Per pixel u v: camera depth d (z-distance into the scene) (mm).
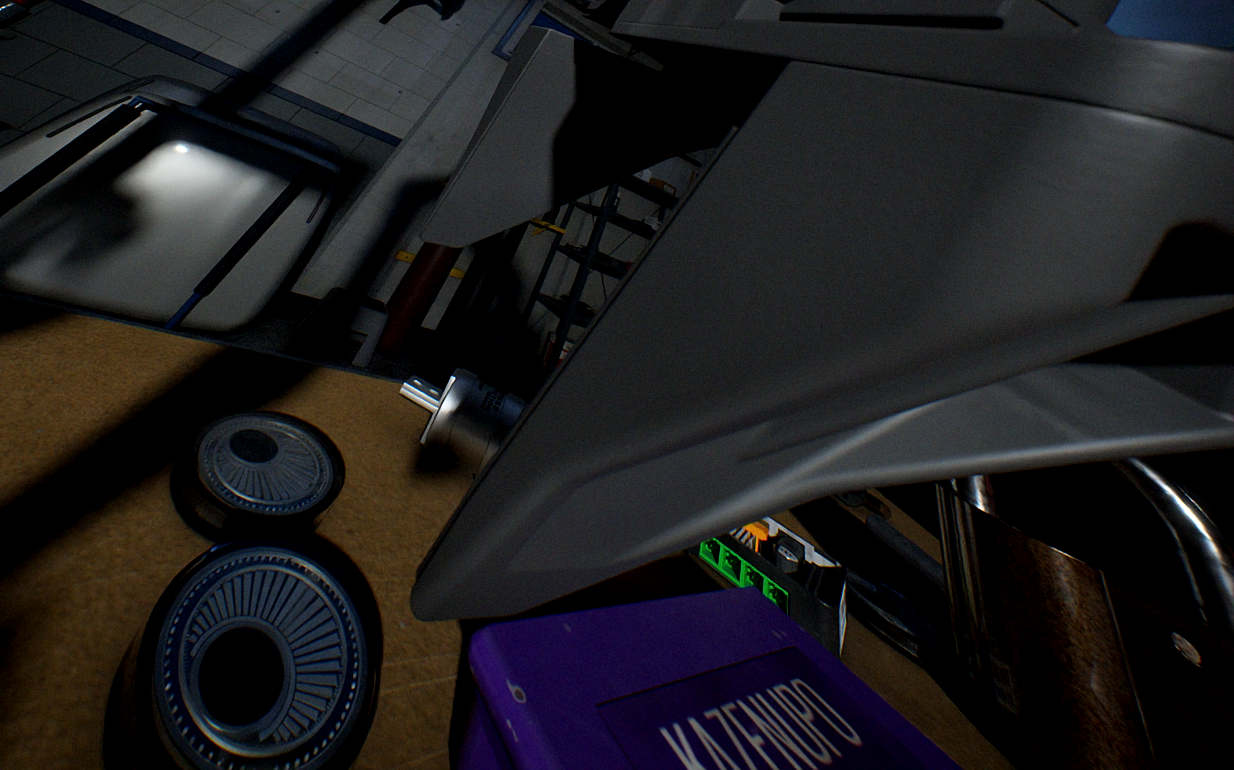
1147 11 2353
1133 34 2507
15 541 74
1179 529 120
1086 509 214
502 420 146
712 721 72
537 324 2570
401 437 149
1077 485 219
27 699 57
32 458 90
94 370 123
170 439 109
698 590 130
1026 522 145
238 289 1482
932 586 190
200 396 130
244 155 1664
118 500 88
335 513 106
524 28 3389
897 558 208
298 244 1637
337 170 1848
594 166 108
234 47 2242
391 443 144
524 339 2495
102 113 1494
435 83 2793
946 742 109
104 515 84
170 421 115
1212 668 105
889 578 186
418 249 2364
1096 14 57
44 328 133
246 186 1619
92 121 1468
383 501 116
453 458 142
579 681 70
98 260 1323
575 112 106
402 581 95
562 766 58
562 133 105
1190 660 106
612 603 112
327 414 146
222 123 1676
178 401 124
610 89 108
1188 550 117
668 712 71
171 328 1307
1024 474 236
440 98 2769
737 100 121
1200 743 100
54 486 86
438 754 68
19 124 1726
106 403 113
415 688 76
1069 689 110
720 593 106
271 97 2249
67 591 70
